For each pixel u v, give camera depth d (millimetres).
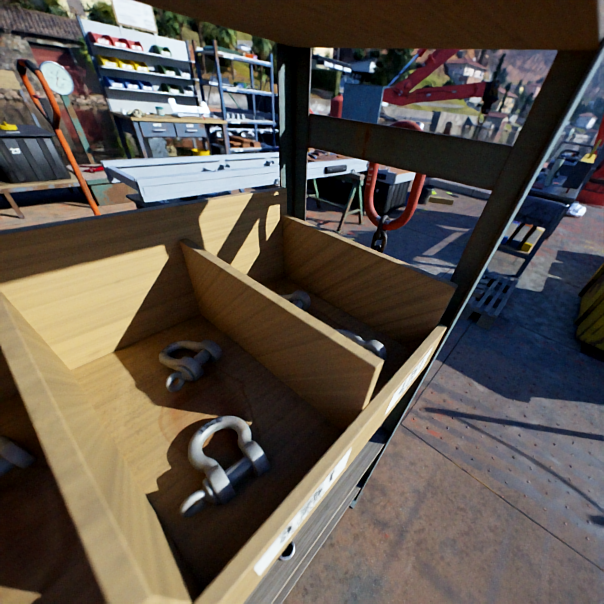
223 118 3938
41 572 233
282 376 403
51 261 317
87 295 361
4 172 2550
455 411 1450
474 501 1118
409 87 5387
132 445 321
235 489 296
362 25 259
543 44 246
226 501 270
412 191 446
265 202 505
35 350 256
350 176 3063
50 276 323
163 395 375
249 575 204
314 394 362
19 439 313
